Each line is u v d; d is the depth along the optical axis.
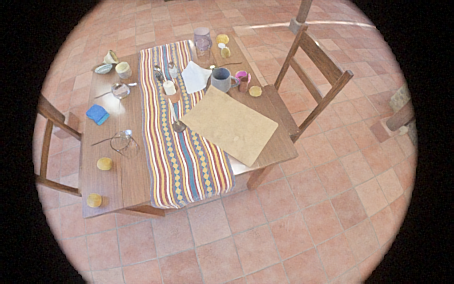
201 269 1.092
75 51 2.149
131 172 0.609
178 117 0.715
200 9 2.559
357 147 1.506
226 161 0.630
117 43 2.164
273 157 0.643
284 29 2.327
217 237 1.182
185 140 0.668
